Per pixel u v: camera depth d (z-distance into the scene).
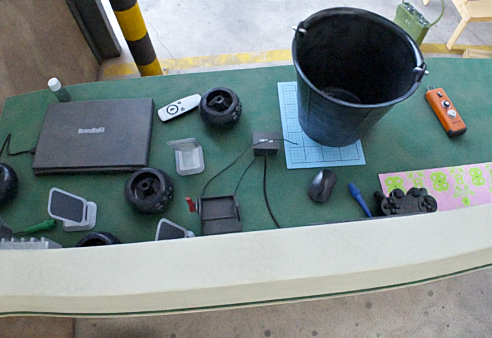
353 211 0.848
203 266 0.312
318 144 0.929
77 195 0.877
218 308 0.758
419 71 0.702
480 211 0.329
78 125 0.934
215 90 0.924
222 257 0.315
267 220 0.841
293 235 0.323
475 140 0.932
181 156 0.907
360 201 0.842
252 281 0.307
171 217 0.848
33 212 0.857
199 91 1.016
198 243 0.321
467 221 0.325
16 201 0.871
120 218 0.849
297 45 0.744
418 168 0.896
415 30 2.000
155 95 1.012
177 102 0.974
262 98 1.001
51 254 0.317
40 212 0.857
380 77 0.873
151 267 0.312
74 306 0.470
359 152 0.916
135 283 0.306
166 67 2.138
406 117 0.966
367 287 0.706
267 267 0.311
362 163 0.902
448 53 2.192
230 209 0.762
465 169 0.888
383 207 0.800
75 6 1.763
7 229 0.587
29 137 0.958
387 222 0.327
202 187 0.882
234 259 0.314
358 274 0.335
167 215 0.851
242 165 0.908
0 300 0.358
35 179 0.899
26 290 0.301
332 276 0.323
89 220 0.816
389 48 0.807
